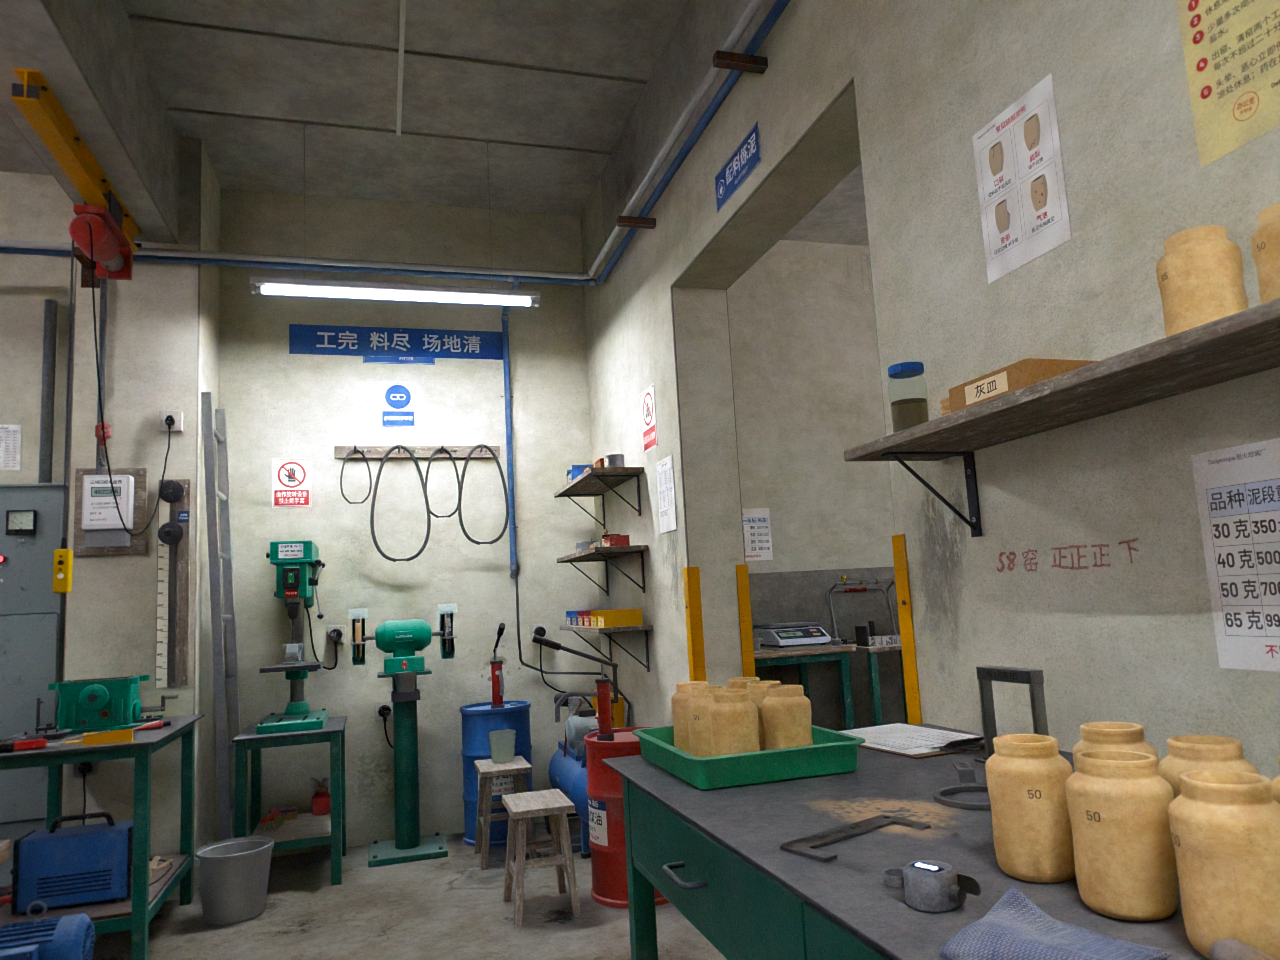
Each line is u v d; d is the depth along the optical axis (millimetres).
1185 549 1251
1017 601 1584
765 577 4946
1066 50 1451
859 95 2073
